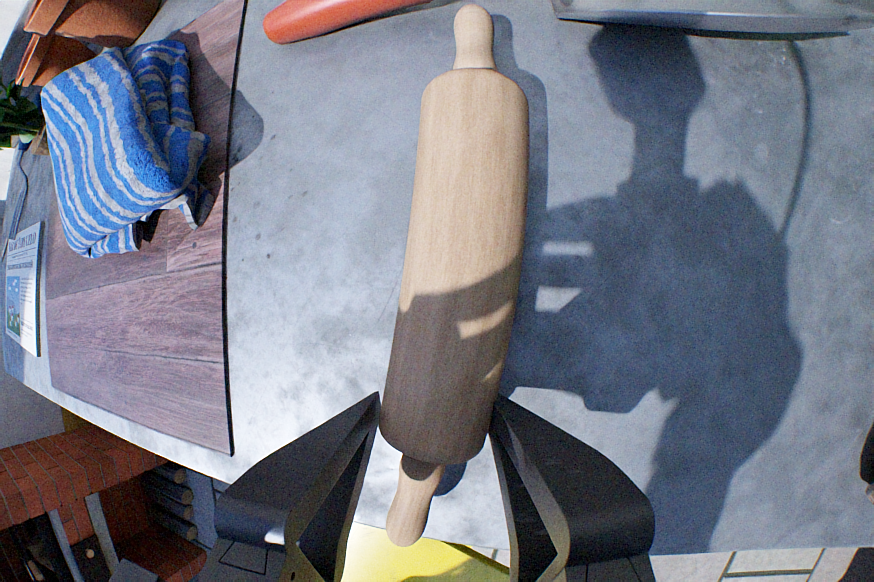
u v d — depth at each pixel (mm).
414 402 99
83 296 270
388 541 282
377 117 133
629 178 88
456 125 83
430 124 91
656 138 78
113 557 1012
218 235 178
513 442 79
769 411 61
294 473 77
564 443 67
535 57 95
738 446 70
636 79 75
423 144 95
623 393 99
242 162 170
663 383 90
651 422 93
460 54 88
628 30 69
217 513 67
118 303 236
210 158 177
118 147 138
